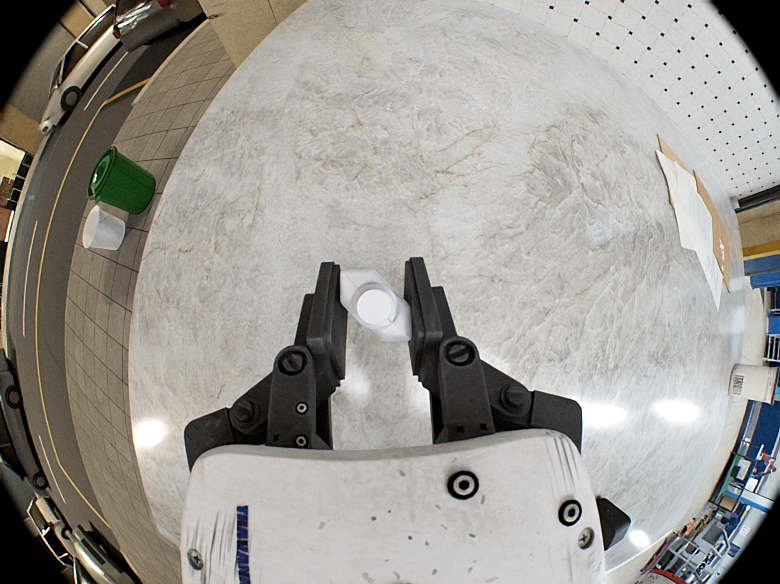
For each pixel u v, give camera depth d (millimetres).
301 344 80
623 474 227
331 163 241
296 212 236
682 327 246
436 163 244
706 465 230
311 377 66
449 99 251
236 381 224
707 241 255
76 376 908
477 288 237
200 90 1085
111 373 945
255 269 232
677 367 241
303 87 247
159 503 201
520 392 64
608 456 229
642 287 245
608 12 149
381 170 242
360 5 267
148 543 804
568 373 235
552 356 235
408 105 248
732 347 255
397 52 256
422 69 254
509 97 255
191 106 1074
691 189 263
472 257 239
